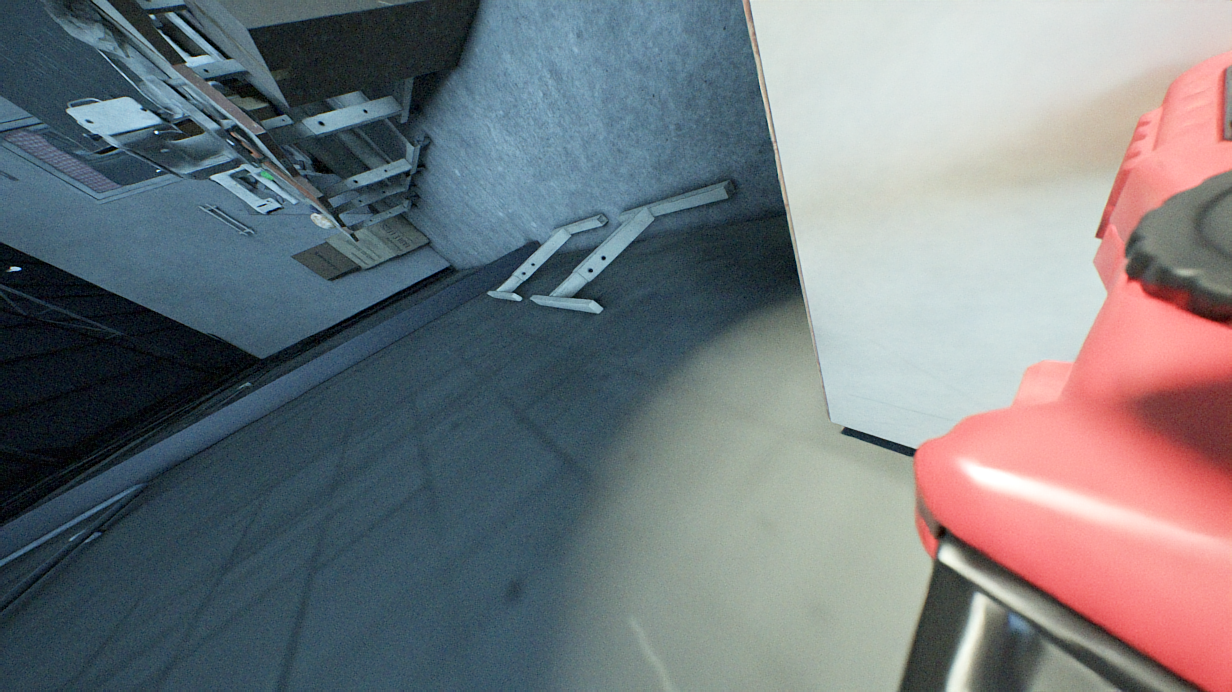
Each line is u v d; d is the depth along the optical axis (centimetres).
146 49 88.9
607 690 21.6
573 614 26.3
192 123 149.8
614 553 29.1
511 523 36.9
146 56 101.2
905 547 21.5
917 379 17.9
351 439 80.1
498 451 49.9
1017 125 8.4
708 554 25.9
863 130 10.3
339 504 56.2
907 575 20.3
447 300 187.0
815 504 25.8
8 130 263.1
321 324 414.8
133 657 44.6
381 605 34.8
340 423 94.7
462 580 33.3
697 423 38.0
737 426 35.3
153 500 108.5
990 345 13.8
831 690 17.8
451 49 104.5
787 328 46.0
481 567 33.7
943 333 14.6
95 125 87.5
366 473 61.8
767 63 10.4
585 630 25.0
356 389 121.8
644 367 52.8
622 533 30.4
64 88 123.3
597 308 81.6
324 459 76.4
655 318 66.6
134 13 70.4
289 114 205.4
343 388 132.5
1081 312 10.9
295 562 47.5
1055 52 7.2
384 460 63.2
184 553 65.2
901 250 12.7
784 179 13.2
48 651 55.1
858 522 23.6
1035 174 8.9
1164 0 6.1
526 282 163.9
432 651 28.5
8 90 118.7
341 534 48.6
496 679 24.7
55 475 242.9
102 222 299.8
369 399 103.3
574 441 44.5
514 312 121.0
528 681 23.8
